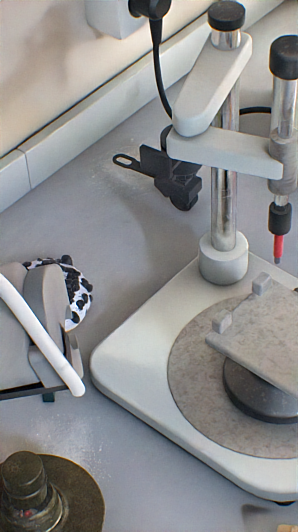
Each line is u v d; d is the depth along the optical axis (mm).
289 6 1325
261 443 869
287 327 871
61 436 909
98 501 821
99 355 939
